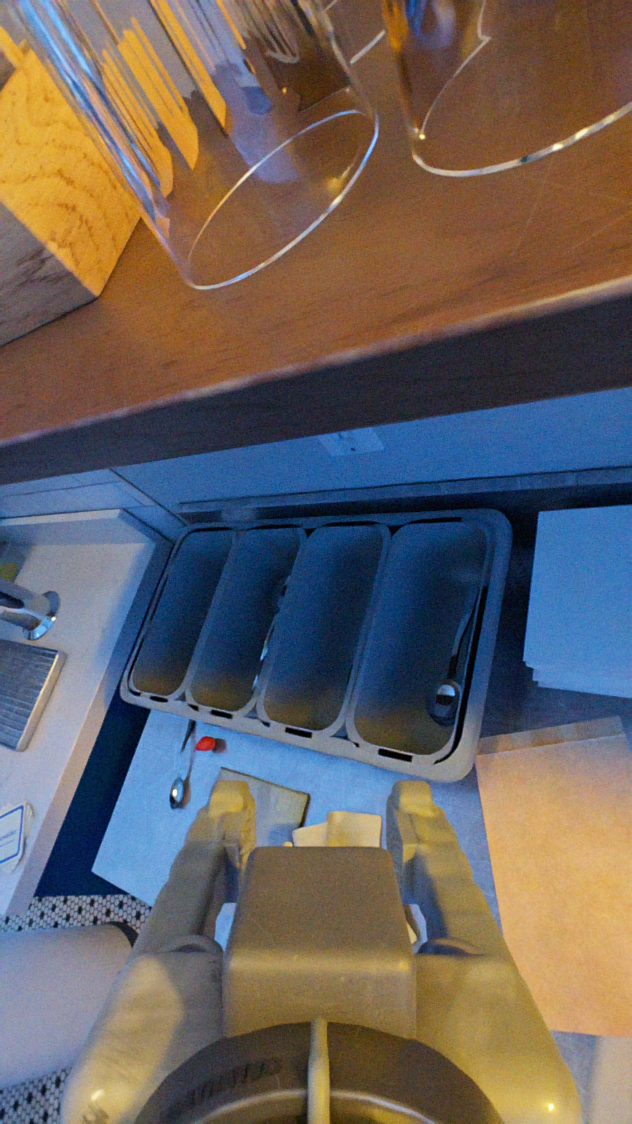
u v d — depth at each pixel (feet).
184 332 0.601
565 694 1.853
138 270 0.767
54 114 0.750
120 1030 0.316
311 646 2.340
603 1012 1.463
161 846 2.463
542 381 0.399
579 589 1.669
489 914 0.491
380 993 0.279
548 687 1.856
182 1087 0.270
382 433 1.945
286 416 0.524
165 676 2.736
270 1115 0.245
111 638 3.329
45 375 0.783
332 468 2.253
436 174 0.472
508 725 1.907
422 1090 0.257
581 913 1.565
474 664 1.743
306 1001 0.280
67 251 0.763
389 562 2.091
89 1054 0.305
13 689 3.636
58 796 3.019
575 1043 1.472
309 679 2.315
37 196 0.728
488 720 1.950
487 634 1.763
